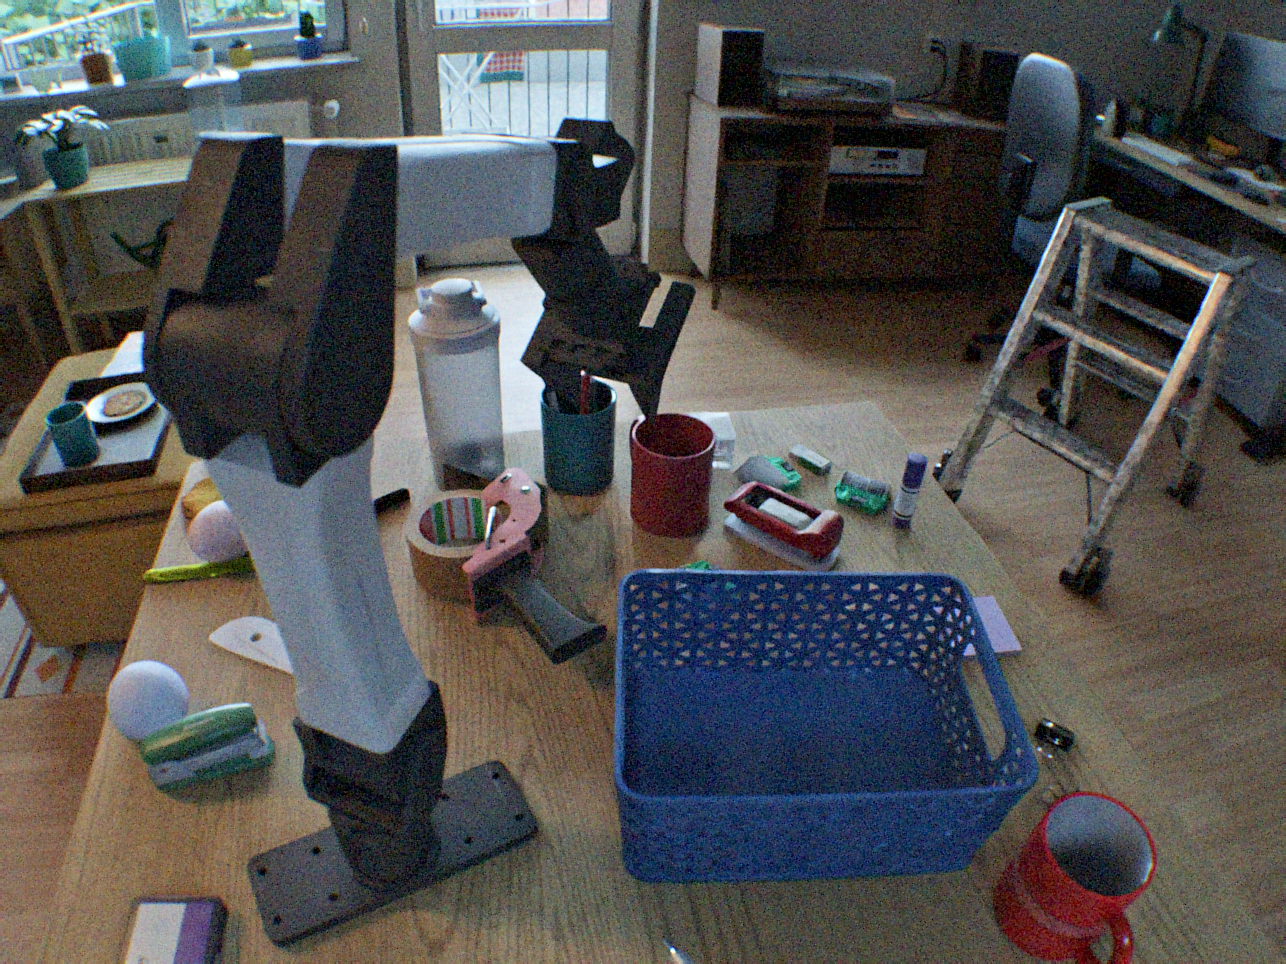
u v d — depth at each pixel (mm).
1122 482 1723
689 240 3050
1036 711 667
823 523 788
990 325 3004
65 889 491
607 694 673
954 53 2971
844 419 1030
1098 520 1765
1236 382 2474
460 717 646
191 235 309
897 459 964
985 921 516
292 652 414
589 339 651
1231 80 2695
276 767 594
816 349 2786
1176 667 1670
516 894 528
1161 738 1515
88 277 2551
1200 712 1566
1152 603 1836
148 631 692
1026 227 2603
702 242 2887
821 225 2857
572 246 558
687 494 805
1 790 1288
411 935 498
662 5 2672
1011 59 2744
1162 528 2073
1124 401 2626
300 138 2554
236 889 510
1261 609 1821
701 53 2658
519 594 701
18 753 1355
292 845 532
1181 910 514
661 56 2780
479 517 796
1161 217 3470
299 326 292
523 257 566
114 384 1593
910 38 2905
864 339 2868
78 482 1331
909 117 2702
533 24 2739
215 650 682
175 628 698
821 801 472
